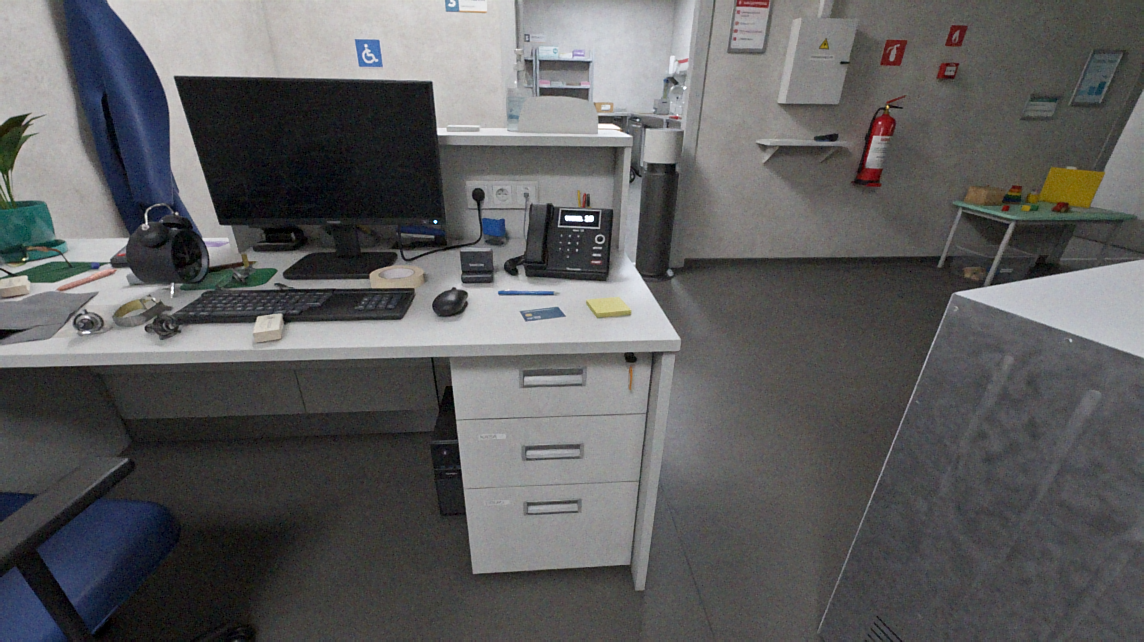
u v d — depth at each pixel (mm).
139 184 1713
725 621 1182
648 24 7746
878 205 3547
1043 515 696
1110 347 604
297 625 1157
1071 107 3340
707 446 1774
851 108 3229
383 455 1704
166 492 1532
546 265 1174
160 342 861
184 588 1239
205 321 928
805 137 3290
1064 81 3260
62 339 865
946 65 3110
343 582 1261
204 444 1742
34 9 1457
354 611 1191
